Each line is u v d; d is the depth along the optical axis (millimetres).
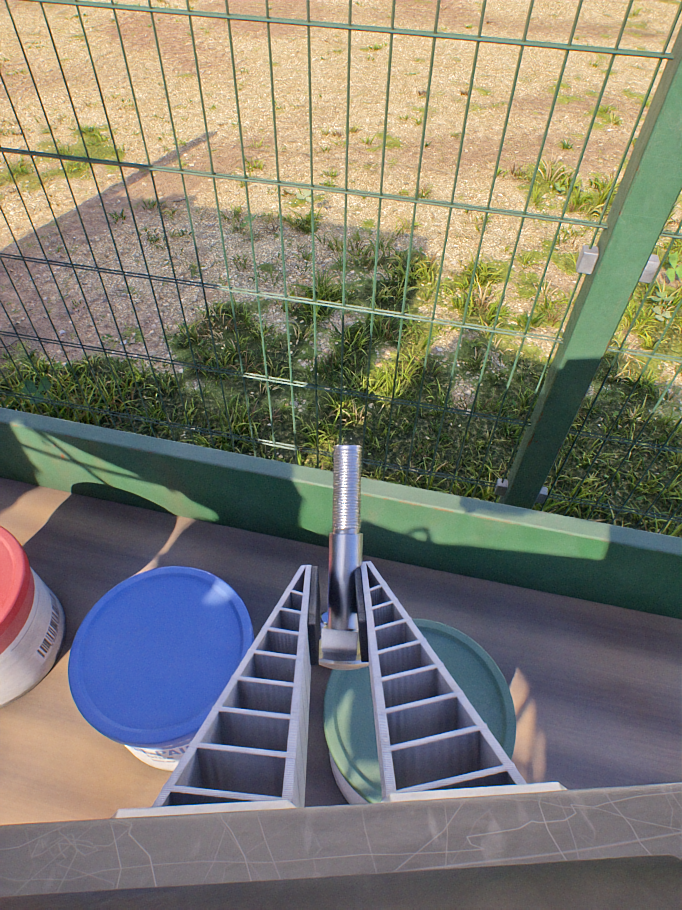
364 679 307
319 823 64
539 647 401
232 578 431
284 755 99
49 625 376
